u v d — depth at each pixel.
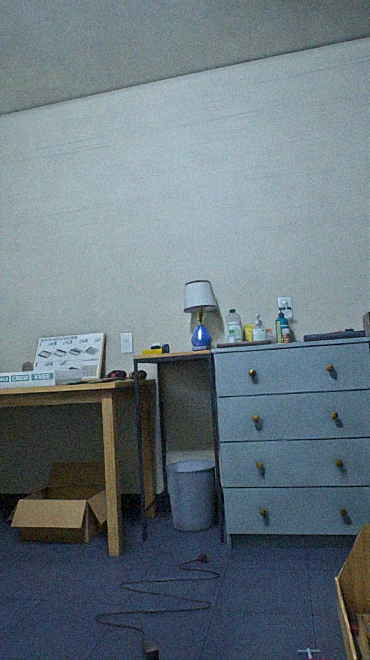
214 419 1.964
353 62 2.376
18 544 2.036
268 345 1.865
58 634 1.282
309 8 2.154
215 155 2.506
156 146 2.592
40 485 2.571
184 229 2.509
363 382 1.769
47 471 2.569
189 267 2.483
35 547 1.986
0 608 1.453
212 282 2.446
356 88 2.360
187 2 2.076
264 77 2.481
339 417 1.778
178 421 2.421
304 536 1.804
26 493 2.587
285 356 1.847
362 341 1.783
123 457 2.473
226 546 1.865
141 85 2.650
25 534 2.081
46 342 2.596
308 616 1.295
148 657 1.120
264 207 2.417
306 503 1.778
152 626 1.296
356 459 1.750
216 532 2.037
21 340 2.681
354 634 1.155
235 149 2.483
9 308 2.719
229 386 1.888
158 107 2.612
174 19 2.173
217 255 2.453
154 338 2.493
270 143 2.440
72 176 2.700
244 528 1.823
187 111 2.568
